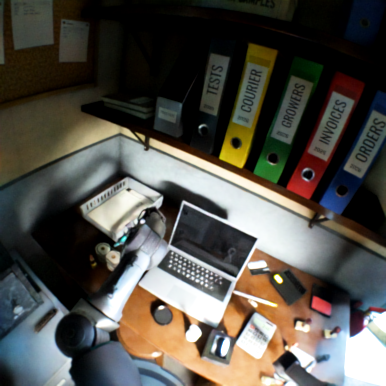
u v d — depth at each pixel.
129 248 0.450
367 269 0.755
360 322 0.741
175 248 0.912
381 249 0.687
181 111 0.615
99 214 1.001
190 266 0.858
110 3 0.687
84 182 1.073
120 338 0.826
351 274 0.810
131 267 0.420
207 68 0.493
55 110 0.746
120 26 0.798
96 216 0.987
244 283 0.846
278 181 0.557
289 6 0.379
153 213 0.664
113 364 0.270
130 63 0.910
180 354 0.588
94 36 0.711
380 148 0.365
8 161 0.650
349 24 0.301
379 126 0.348
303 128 0.682
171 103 0.617
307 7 0.483
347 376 1.024
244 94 0.480
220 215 1.060
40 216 0.887
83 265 0.783
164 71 0.849
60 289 1.206
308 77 0.388
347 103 0.368
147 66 0.876
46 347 0.527
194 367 0.559
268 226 0.943
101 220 0.974
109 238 0.917
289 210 0.853
